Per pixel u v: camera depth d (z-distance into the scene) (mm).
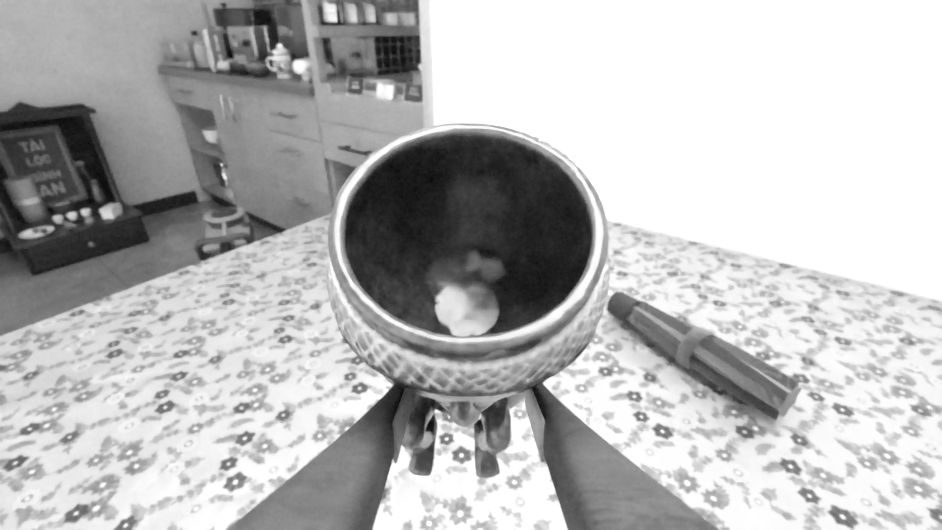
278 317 683
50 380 562
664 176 909
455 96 1150
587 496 91
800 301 722
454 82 1136
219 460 459
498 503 417
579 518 88
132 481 438
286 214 2357
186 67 2477
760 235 844
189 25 2757
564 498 100
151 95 2710
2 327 1817
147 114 2722
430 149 140
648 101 875
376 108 1577
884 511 410
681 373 573
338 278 108
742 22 742
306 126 1942
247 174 2474
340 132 1758
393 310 153
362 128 1678
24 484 435
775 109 758
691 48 799
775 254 840
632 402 529
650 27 826
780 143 772
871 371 576
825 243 786
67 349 616
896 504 416
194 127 2885
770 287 760
